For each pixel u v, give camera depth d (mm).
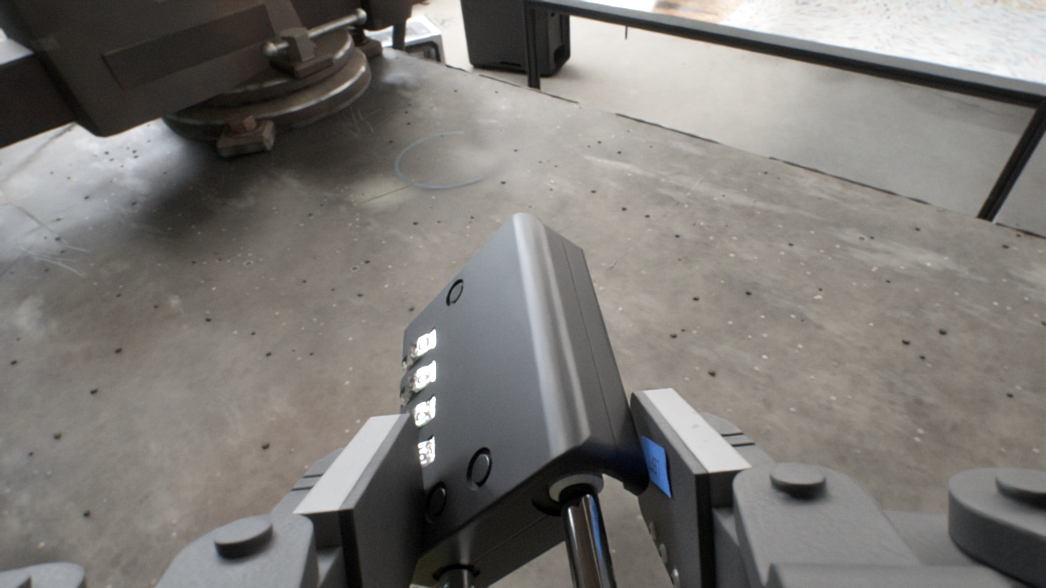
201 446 298
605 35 3352
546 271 105
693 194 438
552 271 106
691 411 83
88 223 464
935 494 254
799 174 449
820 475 54
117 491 282
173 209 471
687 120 2517
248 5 529
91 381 336
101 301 390
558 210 434
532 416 85
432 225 430
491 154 503
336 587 58
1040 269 355
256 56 546
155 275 407
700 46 3137
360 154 519
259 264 409
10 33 463
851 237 389
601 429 83
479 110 570
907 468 264
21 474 292
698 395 302
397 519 79
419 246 412
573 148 502
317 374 329
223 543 51
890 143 2271
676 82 2814
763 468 60
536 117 550
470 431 96
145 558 256
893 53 1116
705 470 63
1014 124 2322
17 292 403
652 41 3236
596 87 2829
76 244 442
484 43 2964
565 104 567
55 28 433
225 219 454
